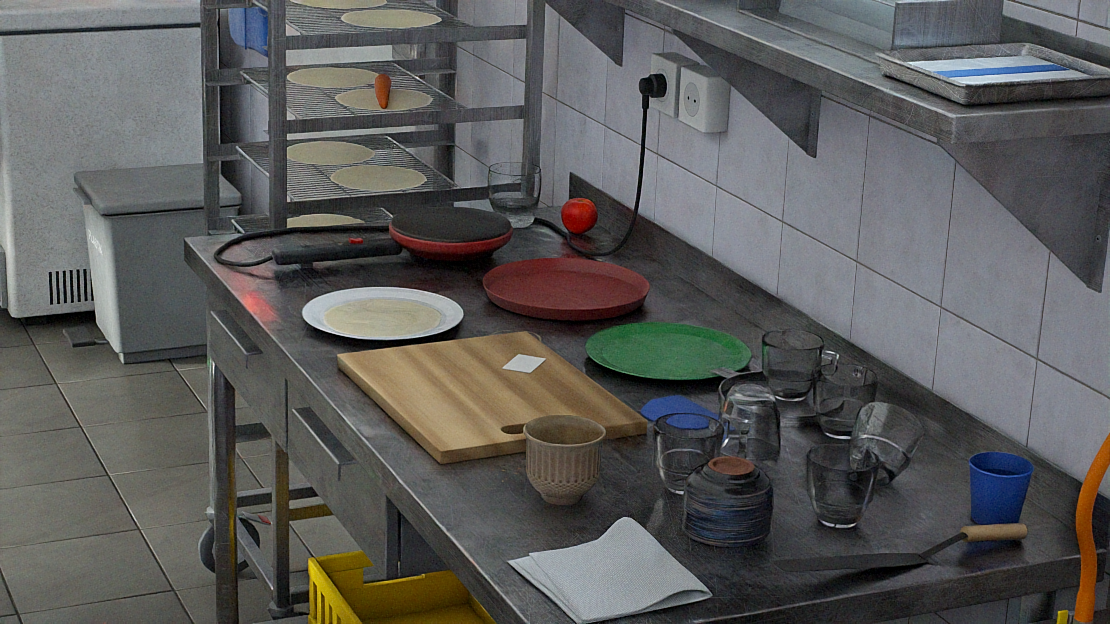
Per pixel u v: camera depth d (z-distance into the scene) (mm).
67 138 5261
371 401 2629
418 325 2899
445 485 2383
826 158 2789
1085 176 2245
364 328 2878
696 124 3038
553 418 2374
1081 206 2256
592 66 3454
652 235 3253
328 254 3152
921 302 2611
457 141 4076
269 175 3388
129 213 5317
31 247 5312
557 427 2376
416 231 3177
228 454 3360
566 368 2718
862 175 2710
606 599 2105
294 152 3739
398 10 3584
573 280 3132
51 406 4888
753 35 2423
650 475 2433
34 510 4326
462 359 2737
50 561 4099
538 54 3494
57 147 5258
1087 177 2246
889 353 2692
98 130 5287
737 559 2222
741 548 2249
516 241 3327
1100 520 2282
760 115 2944
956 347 2549
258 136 5429
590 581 2138
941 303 2572
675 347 2852
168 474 4531
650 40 3244
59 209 5310
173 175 5236
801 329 2849
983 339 2494
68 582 4014
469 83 3984
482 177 3970
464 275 3146
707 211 3124
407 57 4033
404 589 3507
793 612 2126
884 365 2661
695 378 2714
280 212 3395
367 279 3110
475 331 2901
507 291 3069
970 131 2068
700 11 2561
